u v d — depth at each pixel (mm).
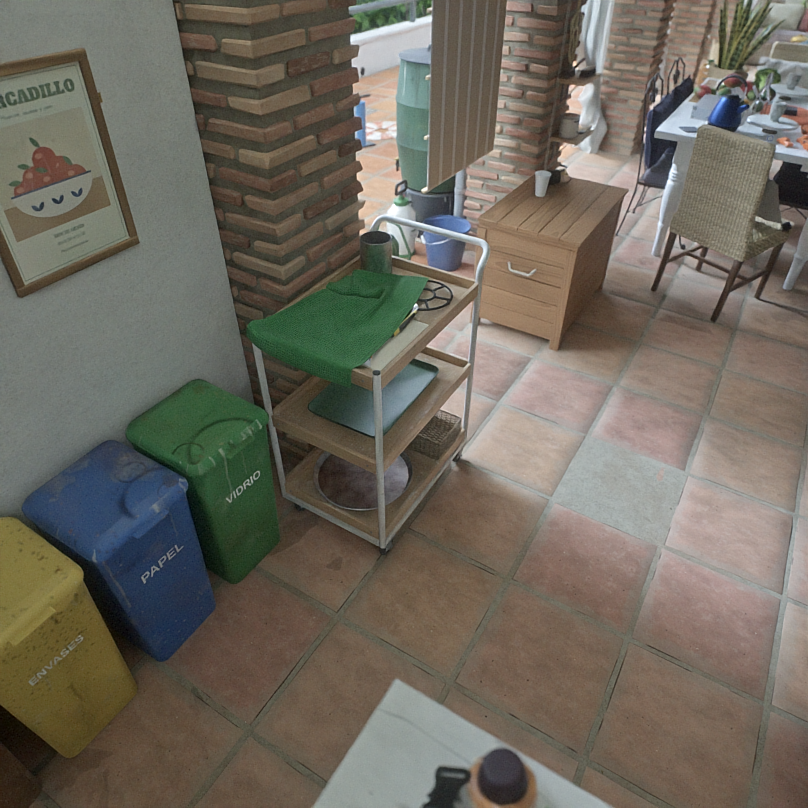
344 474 2191
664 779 1586
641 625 1927
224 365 2080
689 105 3842
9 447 1492
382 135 5679
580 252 2793
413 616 1947
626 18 4807
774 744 1652
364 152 5370
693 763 1615
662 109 3634
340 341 1699
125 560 1487
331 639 1884
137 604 1593
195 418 1737
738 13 6449
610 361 3012
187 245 1759
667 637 1896
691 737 1667
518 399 2781
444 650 1860
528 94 3179
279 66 1509
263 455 1851
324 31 1606
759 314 3367
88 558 1407
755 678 1794
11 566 1350
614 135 5373
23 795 1478
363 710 1720
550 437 2590
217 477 1696
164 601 1693
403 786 780
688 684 1781
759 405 2764
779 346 3129
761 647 1870
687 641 1886
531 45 3050
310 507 2110
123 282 1615
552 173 3145
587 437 2594
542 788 779
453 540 2177
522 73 3151
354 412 1967
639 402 2773
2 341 1385
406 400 2016
